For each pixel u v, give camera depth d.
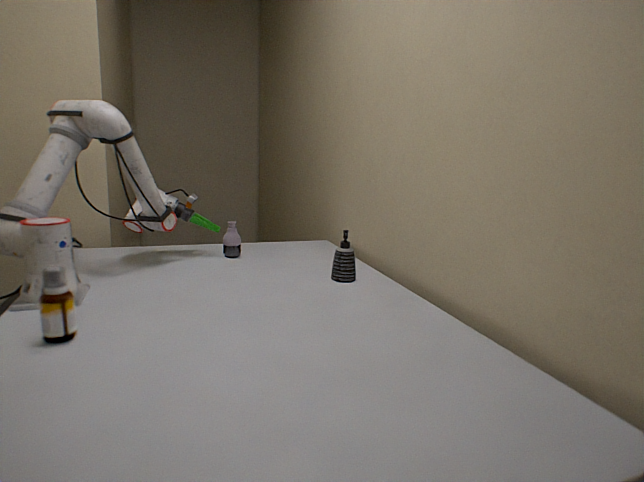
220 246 1.910
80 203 1.852
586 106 0.846
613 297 0.806
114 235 2.054
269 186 3.548
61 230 1.131
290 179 2.927
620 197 0.788
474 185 1.164
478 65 1.134
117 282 1.358
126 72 2.963
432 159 1.345
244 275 1.492
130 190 2.973
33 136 1.741
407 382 0.838
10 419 0.675
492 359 0.950
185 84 3.570
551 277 0.937
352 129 1.920
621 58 0.778
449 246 1.277
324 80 2.239
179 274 1.470
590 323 0.852
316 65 2.351
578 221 0.870
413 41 1.427
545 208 0.946
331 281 1.468
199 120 3.668
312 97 2.432
